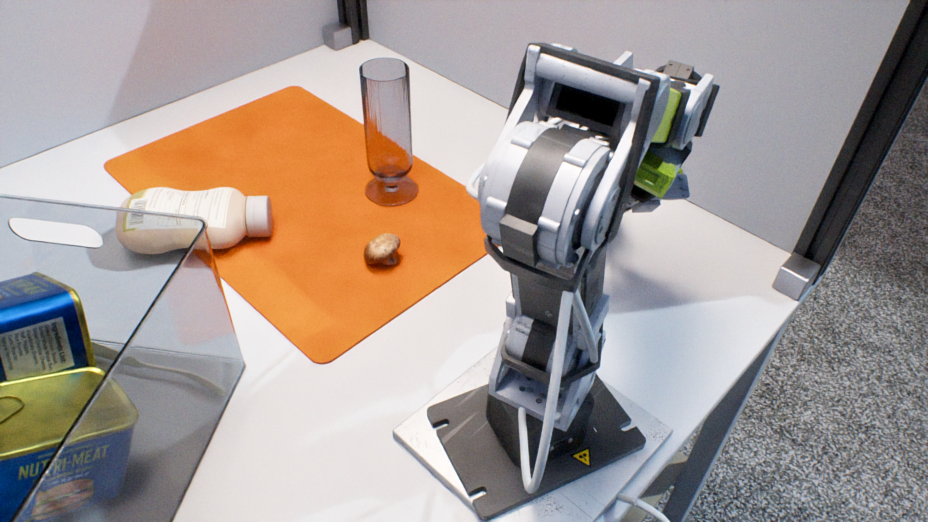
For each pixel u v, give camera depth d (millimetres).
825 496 1453
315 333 765
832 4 716
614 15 909
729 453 1522
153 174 969
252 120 1080
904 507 1440
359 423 685
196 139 1036
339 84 1180
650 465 662
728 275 863
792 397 1641
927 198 2253
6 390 562
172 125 1069
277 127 1068
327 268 841
